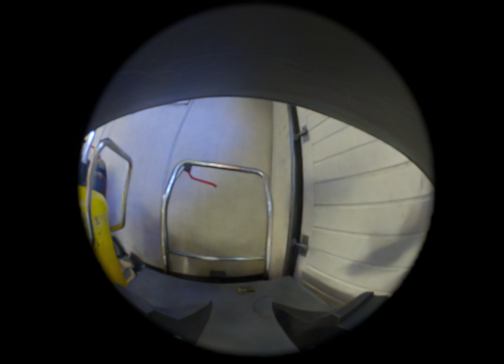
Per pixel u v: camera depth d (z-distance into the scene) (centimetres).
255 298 19.5
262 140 105.5
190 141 80.7
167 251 25.3
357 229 24.1
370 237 18.6
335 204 35.5
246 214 88.8
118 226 14.4
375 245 15.6
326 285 25.1
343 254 25.6
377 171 20.7
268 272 33.9
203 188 79.9
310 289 30.8
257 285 26.3
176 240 64.1
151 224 57.7
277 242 76.1
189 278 58.5
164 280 15.8
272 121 114.8
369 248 17.2
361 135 25.8
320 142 46.4
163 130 71.6
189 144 80.1
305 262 40.9
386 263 8.5
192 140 81.5
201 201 77.8
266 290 23.5
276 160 97.7
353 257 21.4
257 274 81.1
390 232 12.1
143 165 61.4
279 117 100.8
